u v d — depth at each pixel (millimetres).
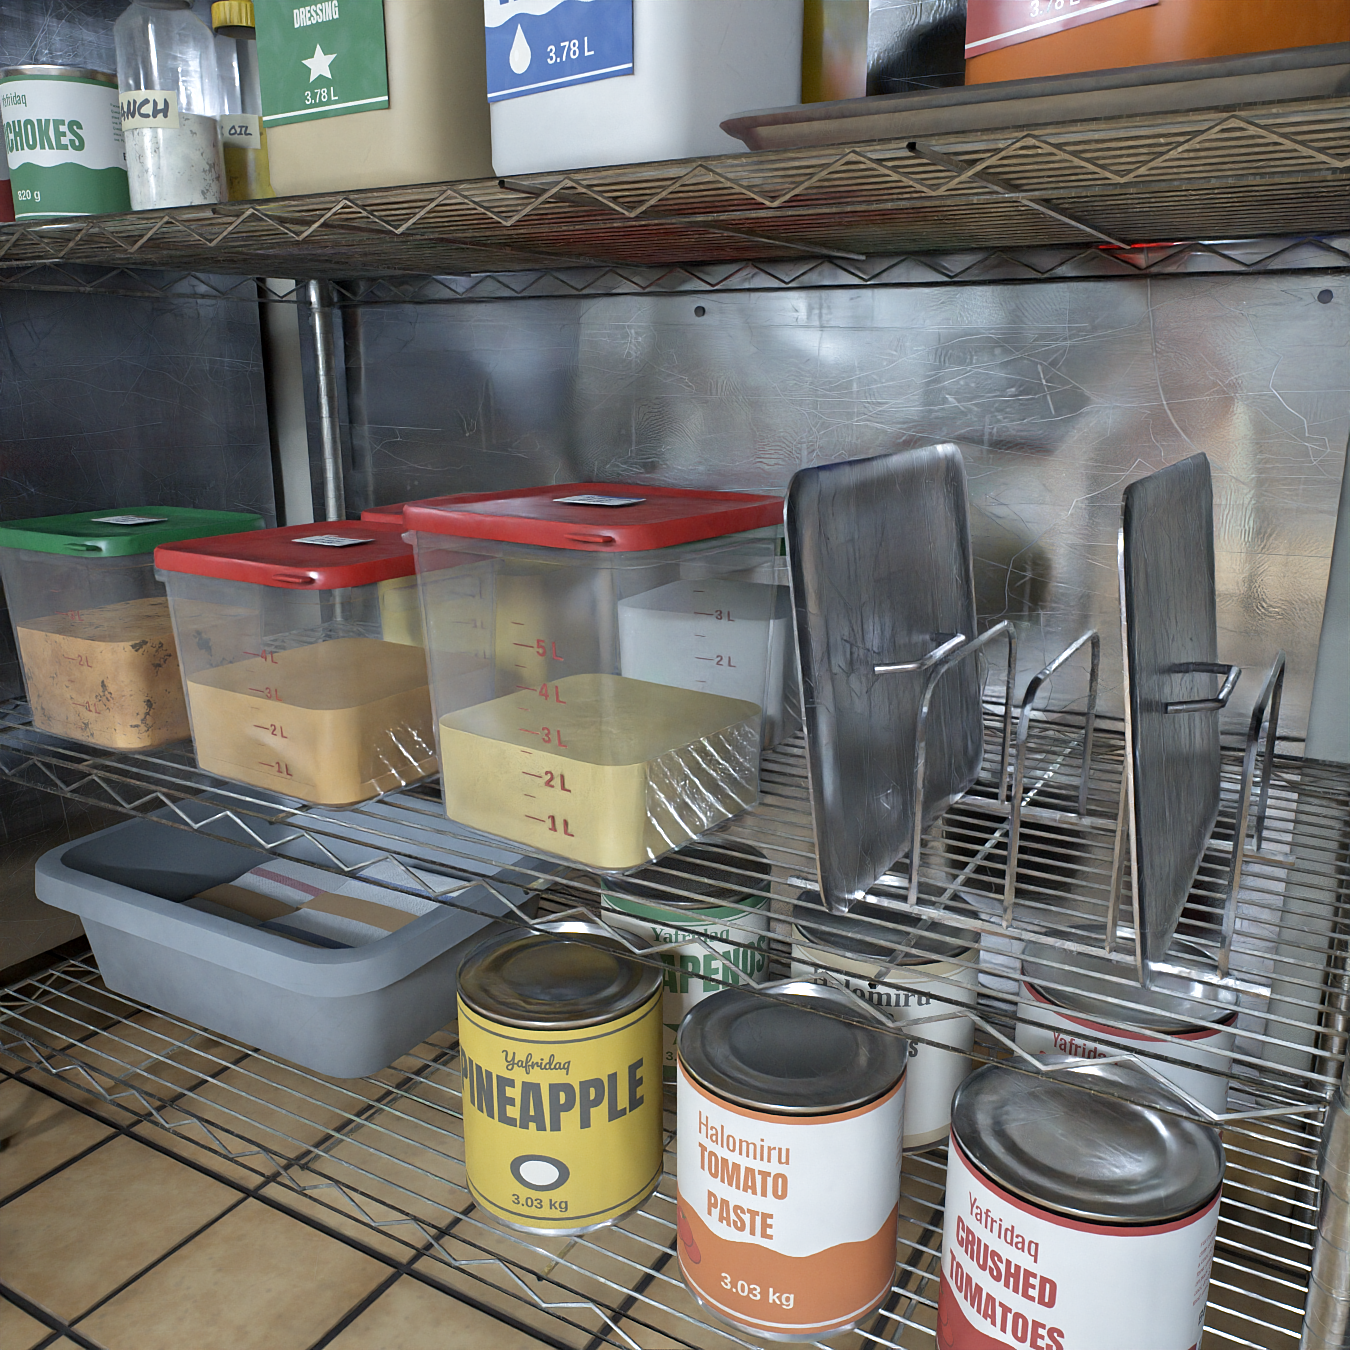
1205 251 996
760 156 601
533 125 701
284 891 1309
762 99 705
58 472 1325
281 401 1589
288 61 773
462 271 1326
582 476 1360
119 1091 1340
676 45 647
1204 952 934
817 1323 781
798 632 654
